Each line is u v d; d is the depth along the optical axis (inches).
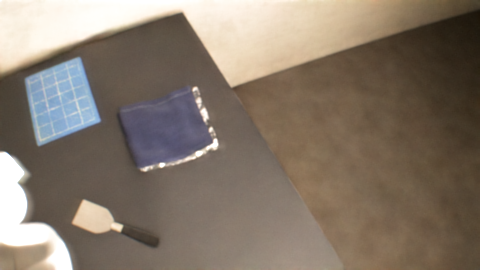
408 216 75.47
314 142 82.60
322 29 85.46
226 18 68.16
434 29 108.12
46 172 41.23
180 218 40.37
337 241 71.60
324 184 77.67
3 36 46.86
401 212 75.83
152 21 60.28
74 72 48.83
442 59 101.38
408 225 74.41
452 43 105.95
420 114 89.78
